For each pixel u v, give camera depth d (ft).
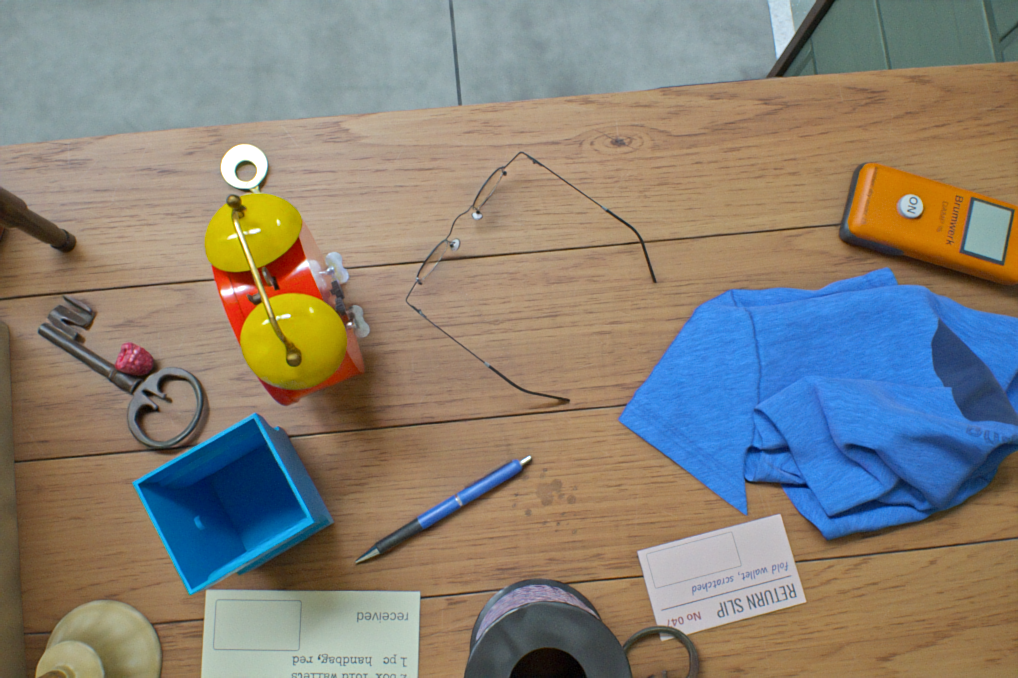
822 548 2.037
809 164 2.182
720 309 2.083
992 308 2.130
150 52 5.215
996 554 2.038
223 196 2.157
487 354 2.101
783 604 2.012
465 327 2.111
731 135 2.192
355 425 2.072
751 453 2.065
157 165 2.168
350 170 2.170
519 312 2.118
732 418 2.048
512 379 2.092
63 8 5.256
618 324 2.115
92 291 2.132
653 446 2.071
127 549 2.024
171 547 1.697
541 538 2.035
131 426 2.032
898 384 2.015
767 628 2.009
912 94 2.214
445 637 2.000
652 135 2.191
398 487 2.051
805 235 2.154
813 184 2.174
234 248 1.640
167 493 1.806
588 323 2.115
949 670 1.997
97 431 2.065
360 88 5.191
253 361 1.642
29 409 2.072
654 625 2.008
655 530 2.040
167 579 2.014
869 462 1.955
